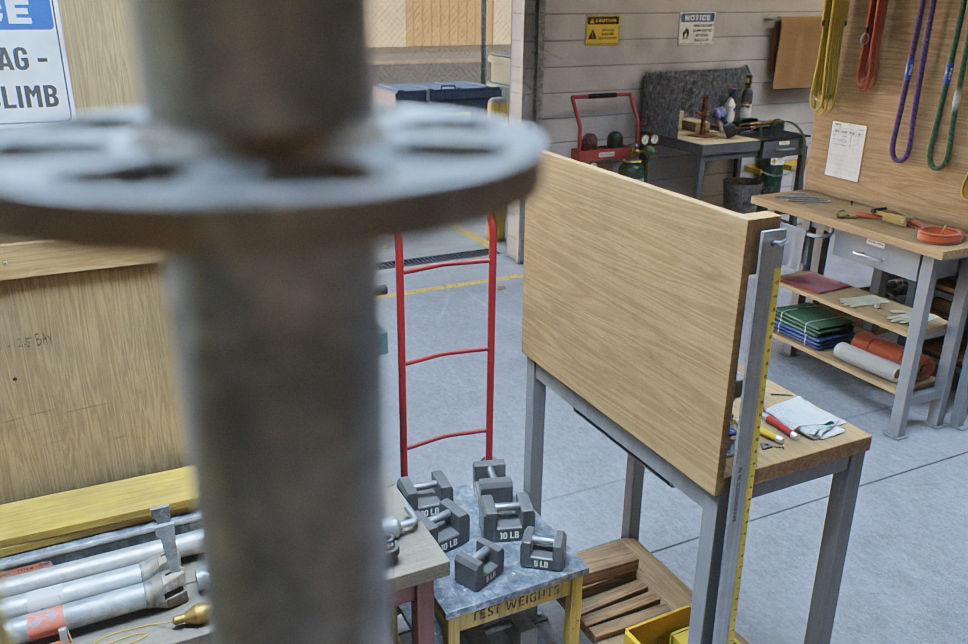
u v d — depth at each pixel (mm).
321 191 140
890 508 3135
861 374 3740
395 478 3288
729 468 1650
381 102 9235
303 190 140
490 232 2647
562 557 2046
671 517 3064
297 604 205
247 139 164
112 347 1874
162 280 1874
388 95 9014
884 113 3769
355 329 191
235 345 181
